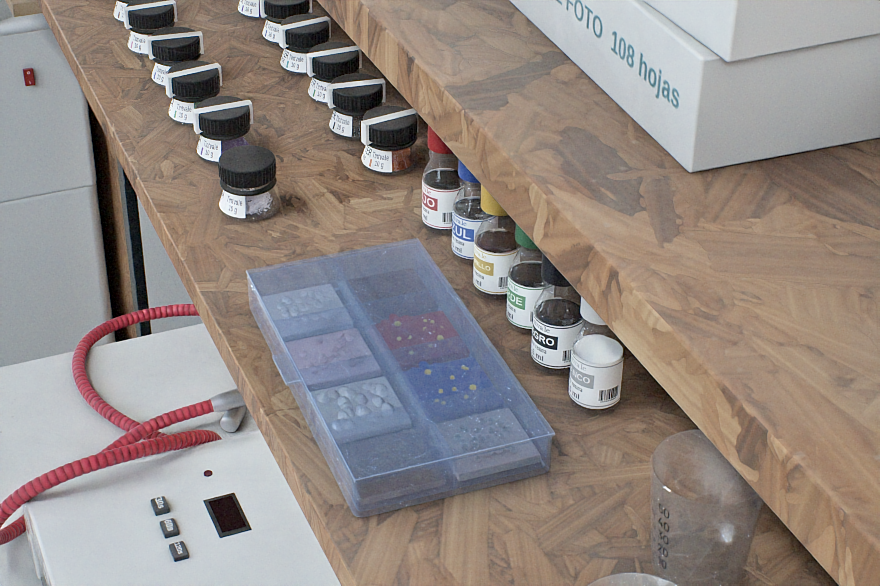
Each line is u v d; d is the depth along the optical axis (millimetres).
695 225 389
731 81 399
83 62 1086
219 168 903
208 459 1199
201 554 1111
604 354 754
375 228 906
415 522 697
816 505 310
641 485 720
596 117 437
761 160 417
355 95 977
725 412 336
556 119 435
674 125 413
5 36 2162
